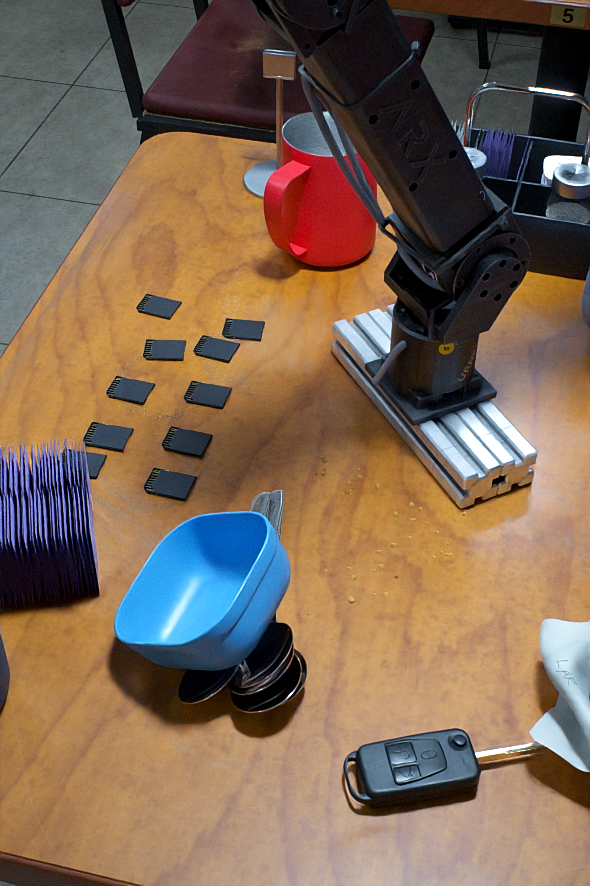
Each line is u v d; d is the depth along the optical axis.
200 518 0.776
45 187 2.534
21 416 0.919
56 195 2.513
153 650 0.713
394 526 0.841
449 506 0.855
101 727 0.724
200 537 0.786
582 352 0.977
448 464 0.846
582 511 0.852
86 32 3.045
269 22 0.671
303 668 0.739
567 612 0.788
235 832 0.676
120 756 0.710
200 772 0.703
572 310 1.017
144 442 0.899
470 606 0.791
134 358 0.968
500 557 0.822
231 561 0.784
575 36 1.818
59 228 2.427
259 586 0.708
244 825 0.679
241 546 0.775
